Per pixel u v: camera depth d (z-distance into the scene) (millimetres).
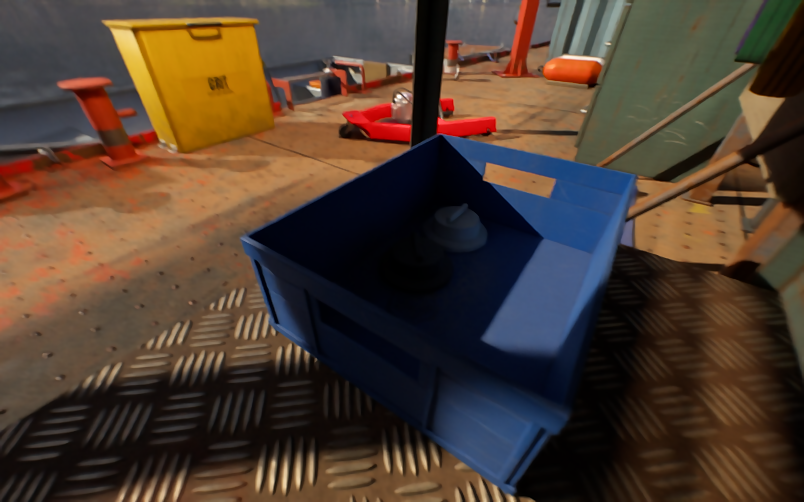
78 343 625
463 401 232
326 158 1374
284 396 332
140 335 641
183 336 391
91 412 318
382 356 360
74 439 298
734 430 307
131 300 716
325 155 1401
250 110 1561
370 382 310
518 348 369
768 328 404
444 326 394
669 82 1071
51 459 285
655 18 1020
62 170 1268
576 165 460
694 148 1113
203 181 1193
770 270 448
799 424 311
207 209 1032
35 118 2422
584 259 498
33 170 1252
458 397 233
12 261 822
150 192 1124
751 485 272
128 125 2916
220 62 1379
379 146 1492
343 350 309
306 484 271
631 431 306
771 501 263
